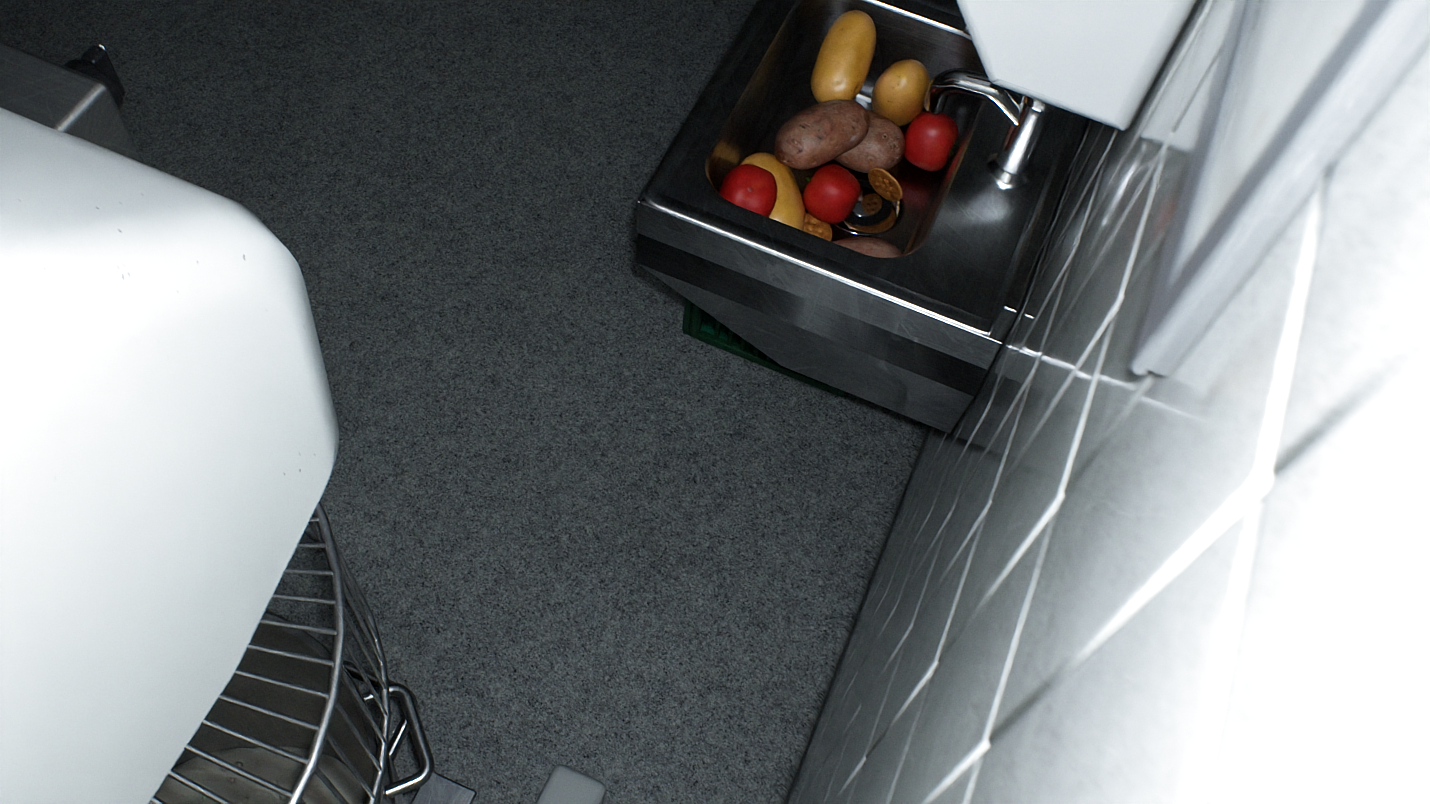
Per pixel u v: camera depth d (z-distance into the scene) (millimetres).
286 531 662
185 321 495
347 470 1919
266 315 553
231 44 2355
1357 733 162
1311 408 230
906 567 1178
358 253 2131
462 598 1829
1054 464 516
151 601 555
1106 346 512
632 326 2102
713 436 2005
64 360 437
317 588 1818
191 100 2275
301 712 1458
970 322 1090
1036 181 1184
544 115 2329
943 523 959
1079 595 364
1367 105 264
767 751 1751
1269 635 206
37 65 577
